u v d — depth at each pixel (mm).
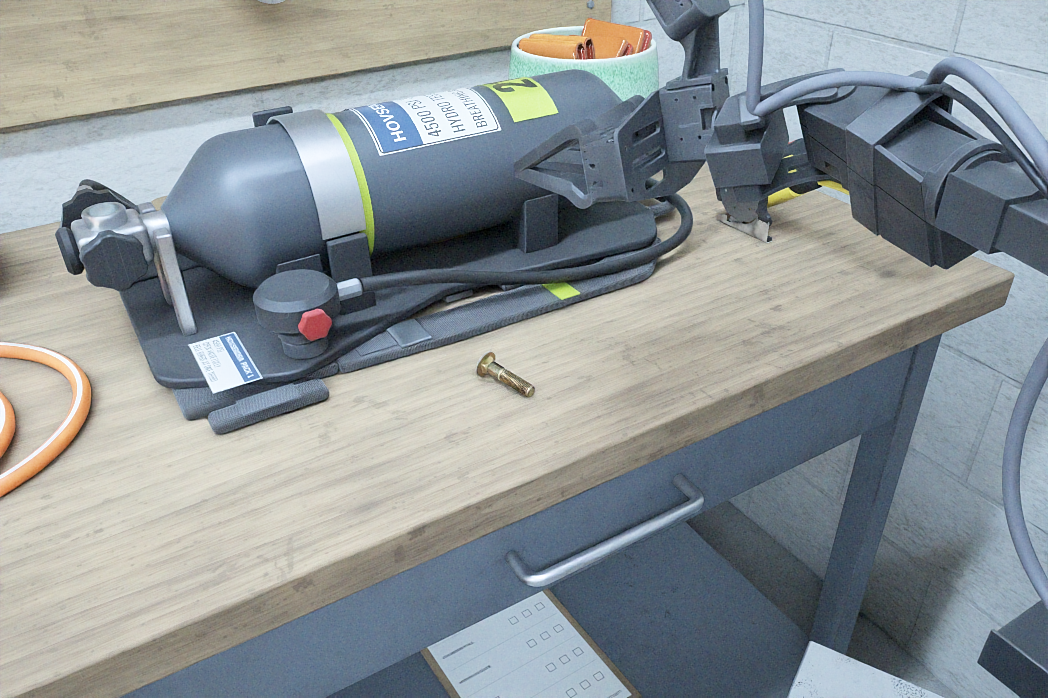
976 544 1331
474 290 846
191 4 963
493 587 715
